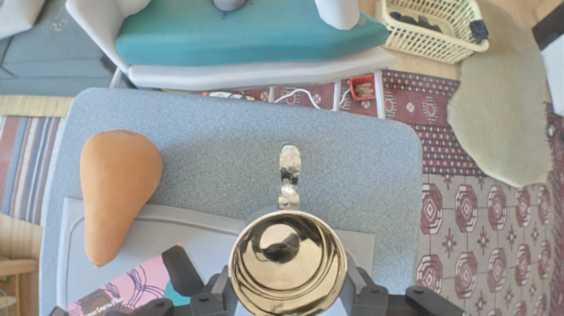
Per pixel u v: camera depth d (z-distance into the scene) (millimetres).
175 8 205
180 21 203
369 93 1216
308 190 236
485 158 1167
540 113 1248
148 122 241
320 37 209
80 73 836
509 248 1109
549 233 1135
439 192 1149
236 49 212
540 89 1302
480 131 1194
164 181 231
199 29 202
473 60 1285
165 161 235
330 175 240
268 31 206
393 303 103
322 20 208
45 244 210
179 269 215
